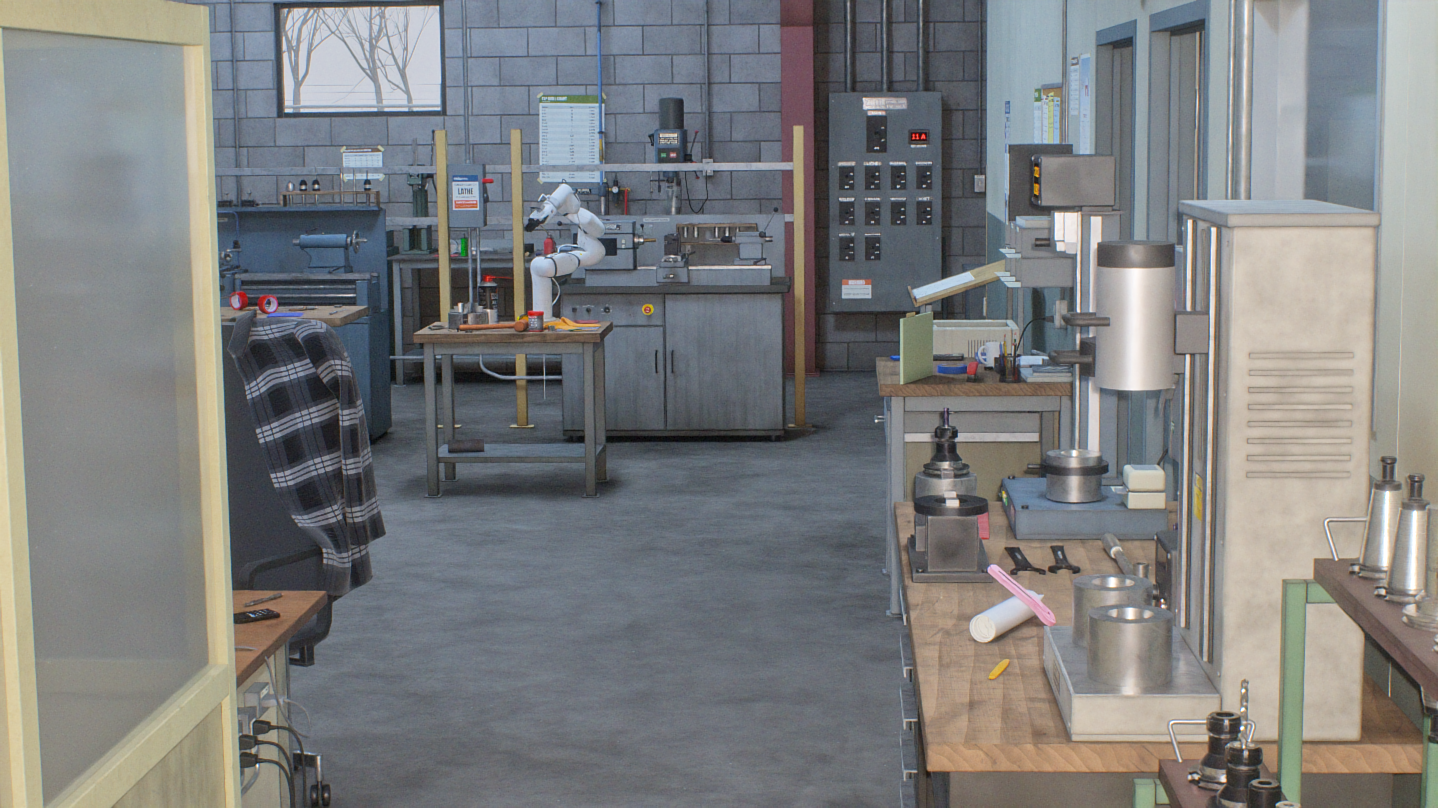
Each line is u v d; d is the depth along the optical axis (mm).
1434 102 3186
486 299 10658
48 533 4464
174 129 3537
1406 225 3350
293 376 5790
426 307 15368
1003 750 3196
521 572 8673
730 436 12240
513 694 6851
